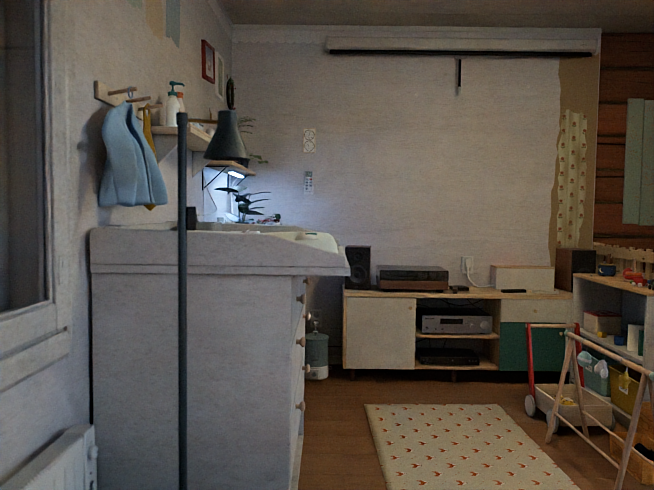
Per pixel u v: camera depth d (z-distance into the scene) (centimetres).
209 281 156.3
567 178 381.7
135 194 154.1
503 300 343.1
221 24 342.0
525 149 380.8
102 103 165.8
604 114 383.1
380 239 385.0
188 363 157.8
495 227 384.1
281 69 378.6
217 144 141.7
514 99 378.8
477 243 384.8
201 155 272.6
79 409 153.1
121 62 180.4
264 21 370.4
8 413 119.0
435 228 384.3
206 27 301.8
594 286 336.8
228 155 140.5
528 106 379.1
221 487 159.8
